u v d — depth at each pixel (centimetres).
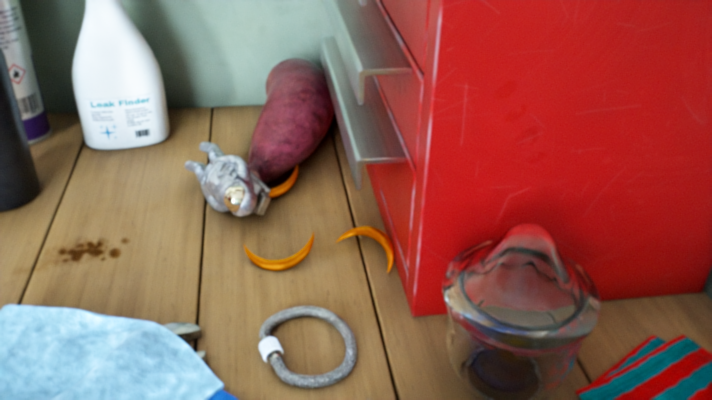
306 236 55.3
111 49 61.8
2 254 52.4
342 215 58.0
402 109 46.5
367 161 45.8
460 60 37.5
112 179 61.9
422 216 43.0
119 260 52.1
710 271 50.4
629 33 38.1
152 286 49.7
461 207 43.0
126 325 44.6
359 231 53.9
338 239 54.6
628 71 39.4
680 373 43.2
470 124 39.8
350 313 47.8
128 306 47.8
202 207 58.5
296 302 48.6
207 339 45.3
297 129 60.3
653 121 41.6
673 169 43.8
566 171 42.7
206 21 70.3
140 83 63.8
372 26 49.1
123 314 47.2
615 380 42.6
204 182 57.7
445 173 41.4
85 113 64.3
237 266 51.9
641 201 44.9
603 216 45.1
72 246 53.5
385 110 52.2
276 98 61.4
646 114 41.2
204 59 72.5
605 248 46.7
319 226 56.6
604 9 37.1
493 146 40.9
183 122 71.8
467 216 43.4
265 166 60.2
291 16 71.3
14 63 62.7
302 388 42.0
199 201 59.3
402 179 47.9
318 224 56.8
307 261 52.6
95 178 62.0
